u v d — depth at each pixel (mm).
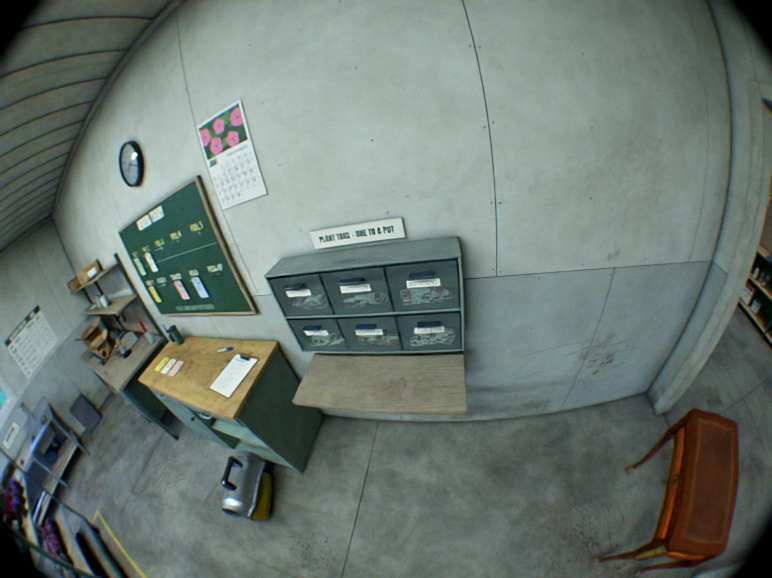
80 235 1496
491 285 1071
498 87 647
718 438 330
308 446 1692
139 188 1070
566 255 923
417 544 1032
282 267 1073
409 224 989
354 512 1270
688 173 537
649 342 1060
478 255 1007
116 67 574
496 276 1047
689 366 841
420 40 599
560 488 1069
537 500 1066
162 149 918
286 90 750
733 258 484
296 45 642
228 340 1632
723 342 1091
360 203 973
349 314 1078
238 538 1063
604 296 980
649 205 696
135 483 1271
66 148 800
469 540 986
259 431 1247
